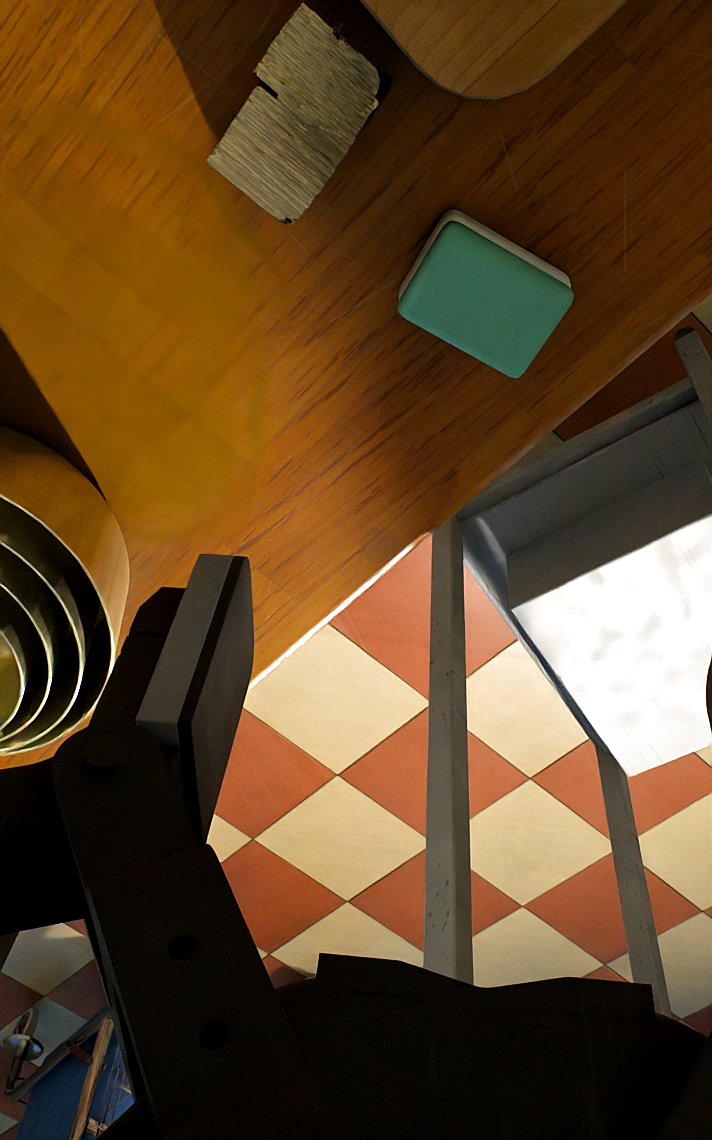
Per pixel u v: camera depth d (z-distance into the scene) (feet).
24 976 6.411
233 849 5.669
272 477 1.002
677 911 5.688
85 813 0.374
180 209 0.871
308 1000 0.321
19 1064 6.222
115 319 0.925
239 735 5.221
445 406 0.950
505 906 5.763
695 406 3.585
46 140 0.849
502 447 0.968
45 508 0.911
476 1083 0.300
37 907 0.403
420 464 0.983
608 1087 0.299
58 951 6.255
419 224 0.864
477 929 5.883
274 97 0.774
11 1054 6.365
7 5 0.798
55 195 0.872
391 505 1.009
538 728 5.059
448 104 0.814
